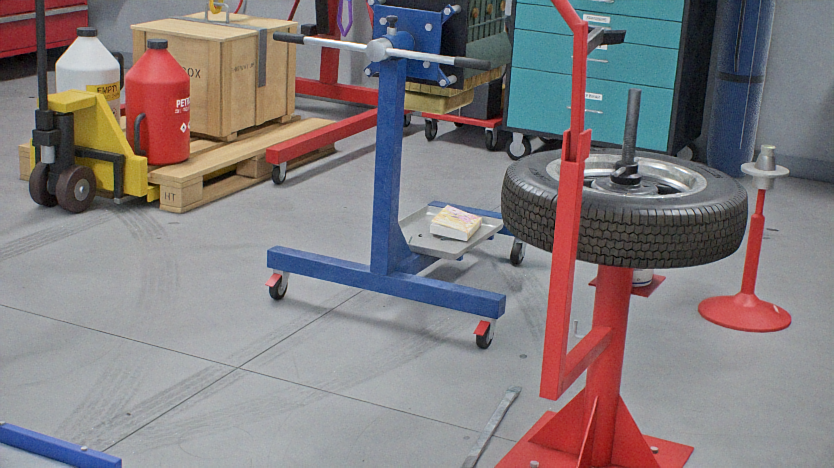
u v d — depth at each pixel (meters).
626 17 5.548
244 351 3.732
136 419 3.284
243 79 5.498
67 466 2.891
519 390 3.570
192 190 4.983
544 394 2.734
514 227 2.898
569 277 2.647
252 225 4.857
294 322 3.963
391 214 3.881
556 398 2.725
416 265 4.122
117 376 3.522
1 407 3.306
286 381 3.552
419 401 3.478
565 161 2.580
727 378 3.740
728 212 2.797
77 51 5.124
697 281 4.533
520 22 5.765
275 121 5.847
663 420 3.450
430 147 6.155
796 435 3.409
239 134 5.595
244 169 5.405
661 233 2.724
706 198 2.808
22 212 4.852
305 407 3.405
